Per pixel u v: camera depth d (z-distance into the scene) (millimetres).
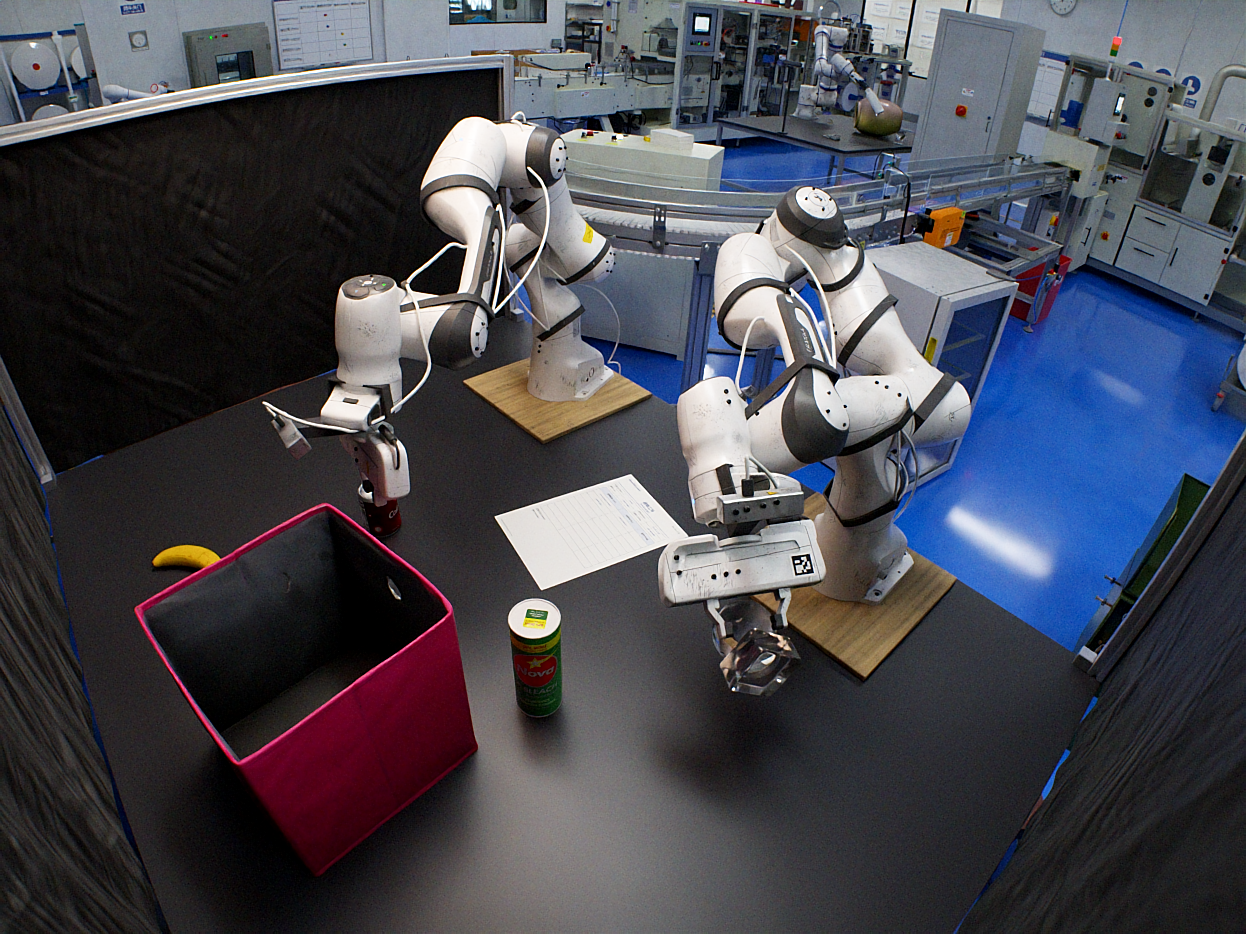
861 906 742
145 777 799
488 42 12057
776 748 921
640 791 861
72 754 691
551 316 1472
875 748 923
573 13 12819
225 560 764
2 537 807
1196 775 354
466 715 838
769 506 708
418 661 712
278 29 5972
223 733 859
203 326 1393
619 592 1142
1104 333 4256
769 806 850
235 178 1287
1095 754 704
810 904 746
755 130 5222
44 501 1206
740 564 797
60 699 753
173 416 1442
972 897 745
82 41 6943
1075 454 2972
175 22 5292
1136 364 3897
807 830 824
